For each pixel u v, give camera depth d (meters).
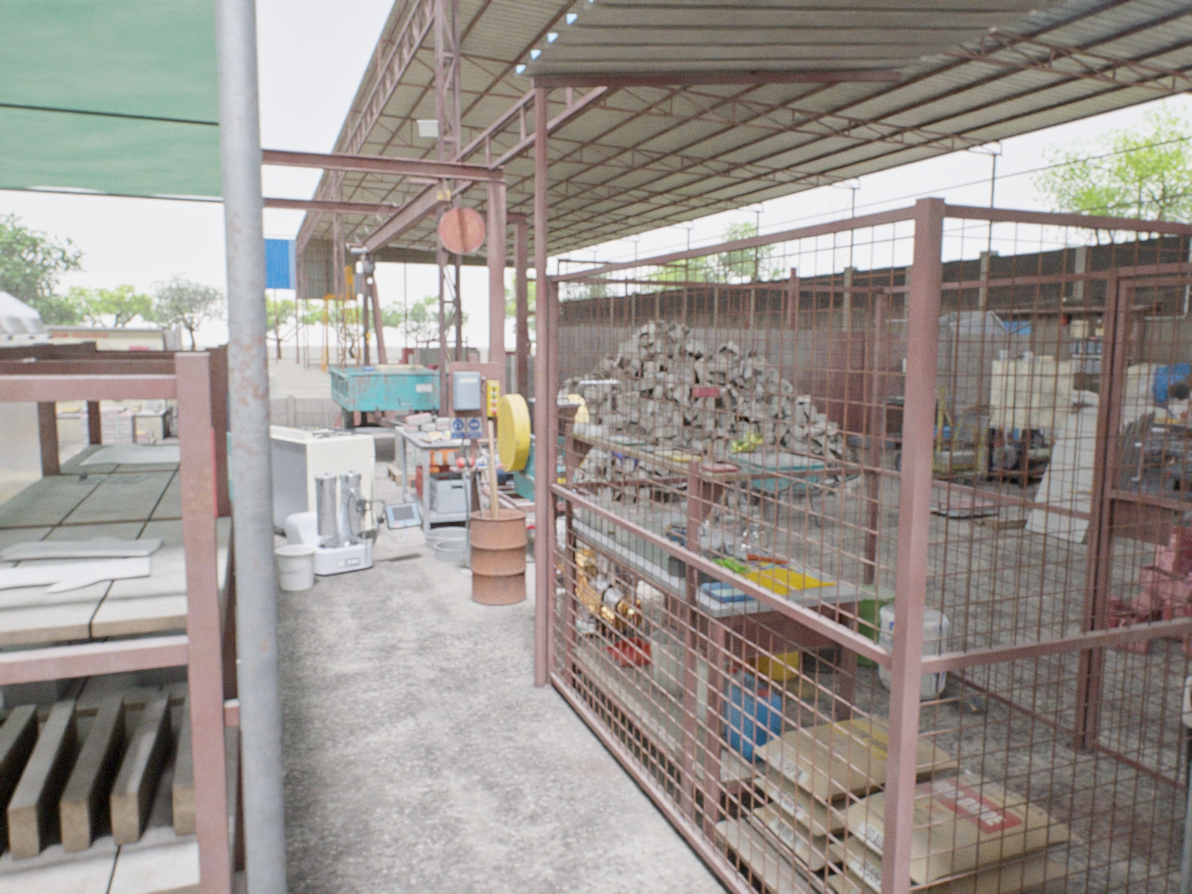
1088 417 8.233
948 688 4.547
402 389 12.146
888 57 4.638
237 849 1.991
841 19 3.801
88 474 2.495
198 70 3.025
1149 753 3.850
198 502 1.199
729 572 2.775
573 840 3.136
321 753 3.768
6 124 3.566
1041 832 2.441
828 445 11.068
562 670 4.547
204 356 1.182
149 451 2.929
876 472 5.080
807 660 4.766
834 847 2.607
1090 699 3.809
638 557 3.654
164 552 1.593
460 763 3.693
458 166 9.522
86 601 1.298
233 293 1.068
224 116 1.047
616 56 4.008
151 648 1.203
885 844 2.075
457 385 6.325
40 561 1.521
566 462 4.226
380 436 15.633
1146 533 3.576
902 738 2.012
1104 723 4.149
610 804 3.381
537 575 4.430
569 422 6.749
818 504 9.604
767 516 8.923
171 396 1.177
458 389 6.325
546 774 3.608
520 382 13.368
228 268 1.069
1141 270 3.522
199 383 1.183
